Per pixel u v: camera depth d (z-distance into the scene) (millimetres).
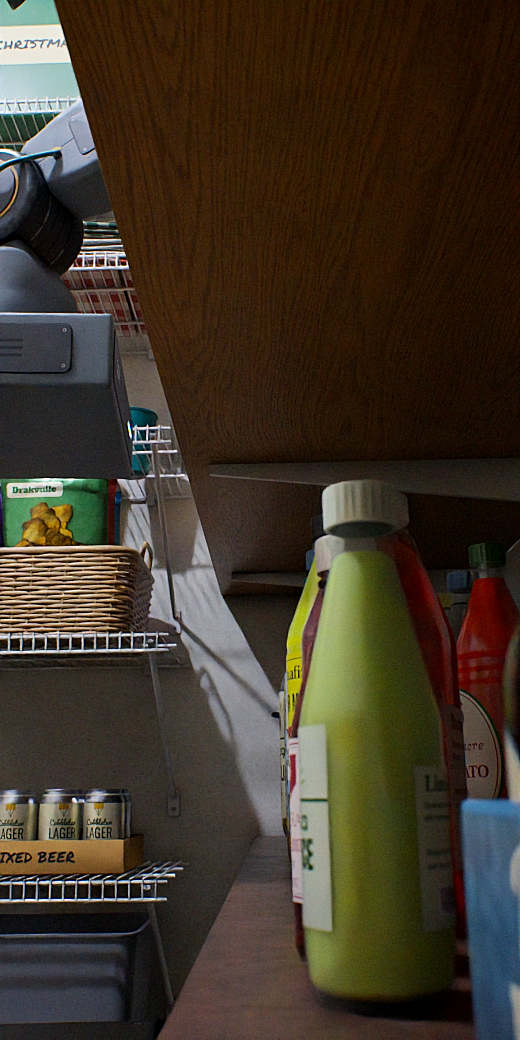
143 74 532
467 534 1499
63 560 1607
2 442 1112
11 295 1025
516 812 207
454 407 1000
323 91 546
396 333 837
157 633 1518
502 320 816
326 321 814
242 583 1828
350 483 419
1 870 1518
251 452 1125
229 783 1842
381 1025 337
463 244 702
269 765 1849
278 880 897
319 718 388
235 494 1282
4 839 1538
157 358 879
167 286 754
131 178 621
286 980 420
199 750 1860
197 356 876
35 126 1867
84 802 1566
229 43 511
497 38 510
